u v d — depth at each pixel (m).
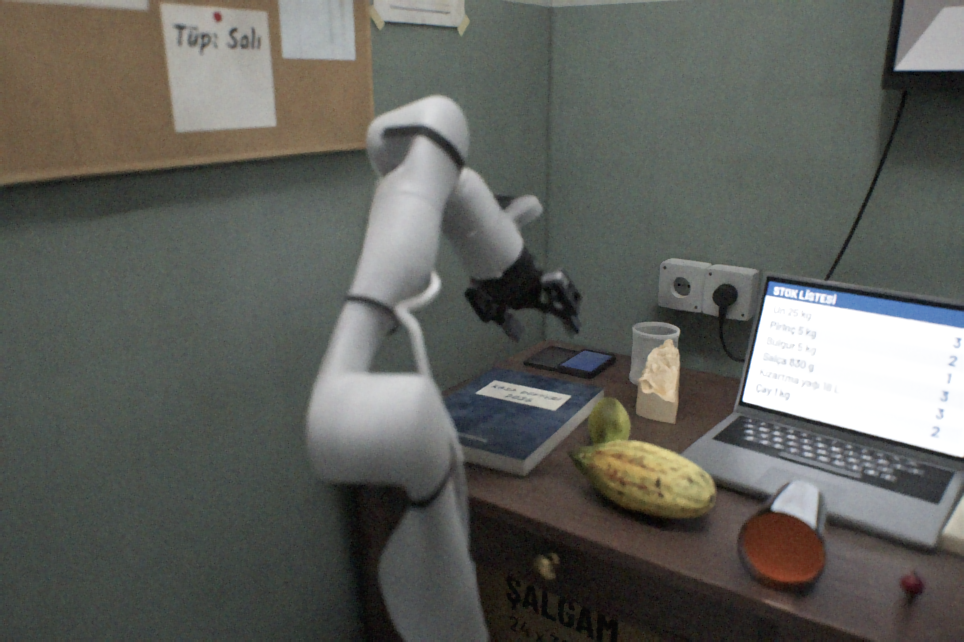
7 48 0.710
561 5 1.450
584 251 1.556
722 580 0.853
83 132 0.779
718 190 1.372
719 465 1.072
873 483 1.025
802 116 1.264
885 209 1.230
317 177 1.066
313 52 0.997
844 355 1.154
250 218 0.987
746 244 1.369
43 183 0.775
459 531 0.733
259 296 1.021
